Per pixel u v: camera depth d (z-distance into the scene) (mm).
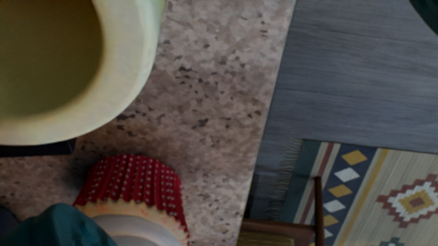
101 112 146
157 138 348
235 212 396
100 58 136
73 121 149
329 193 1842
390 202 1862
